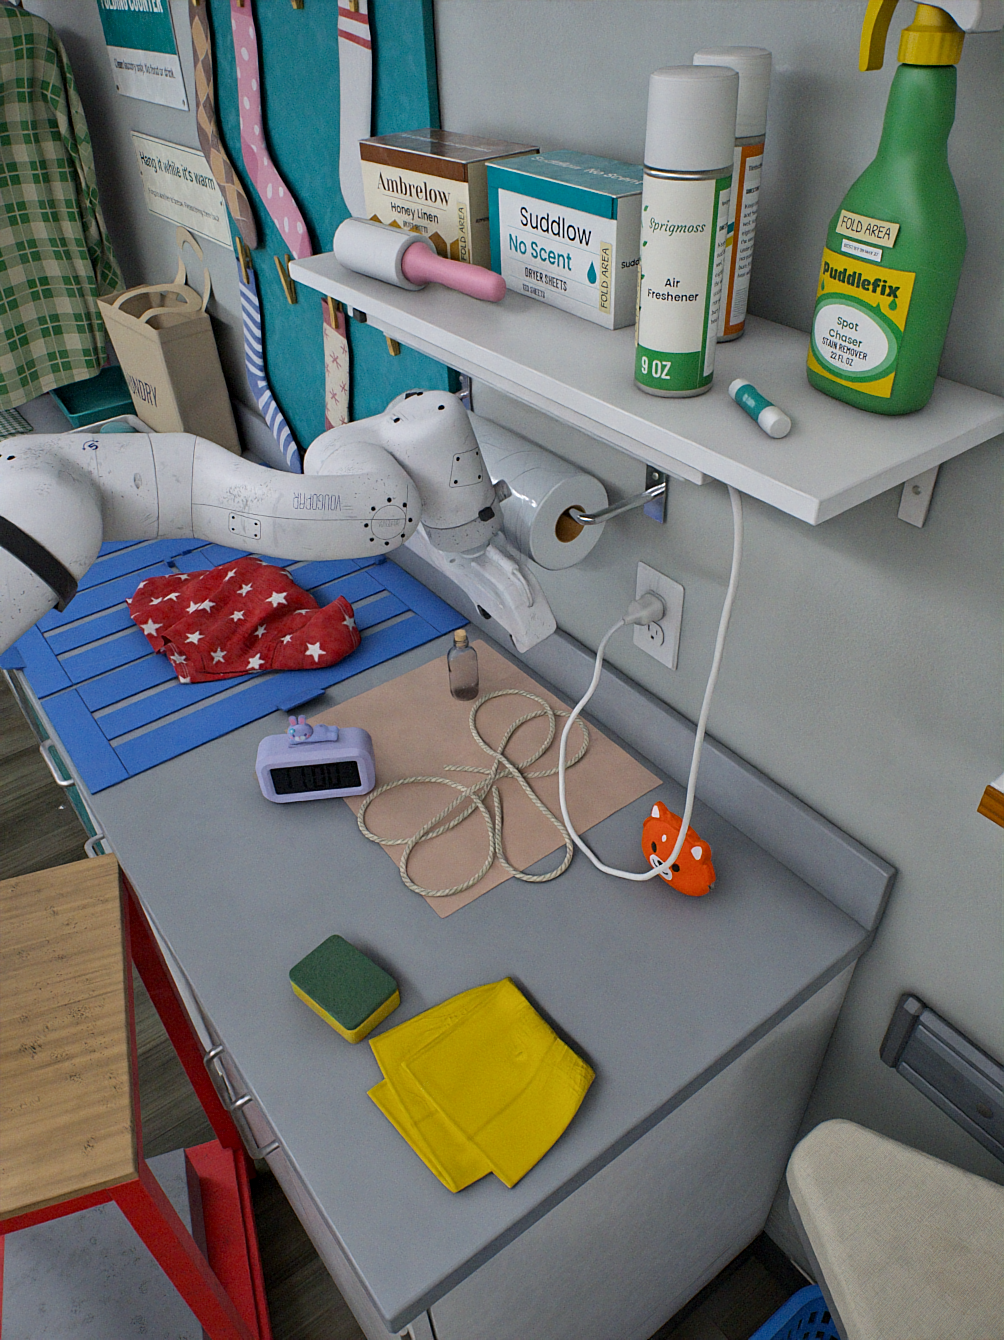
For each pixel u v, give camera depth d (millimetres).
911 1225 758
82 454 712
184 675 1341
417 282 875
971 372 675
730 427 634
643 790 1152
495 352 758
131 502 727
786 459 595
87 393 2202
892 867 933
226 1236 1467
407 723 1261
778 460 595
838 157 690
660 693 1145
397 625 1430
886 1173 792
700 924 998
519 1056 877
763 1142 1194
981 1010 917
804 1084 1171
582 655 1220
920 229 566
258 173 1388
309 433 1653
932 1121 1044
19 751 2593
